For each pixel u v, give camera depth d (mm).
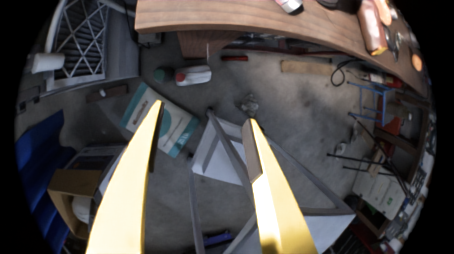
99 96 925
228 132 1027
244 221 1601
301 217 61
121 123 1039
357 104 1472
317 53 892
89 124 1018
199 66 888
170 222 1430
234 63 1121
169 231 1467
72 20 268
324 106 1376
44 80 227
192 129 1161
